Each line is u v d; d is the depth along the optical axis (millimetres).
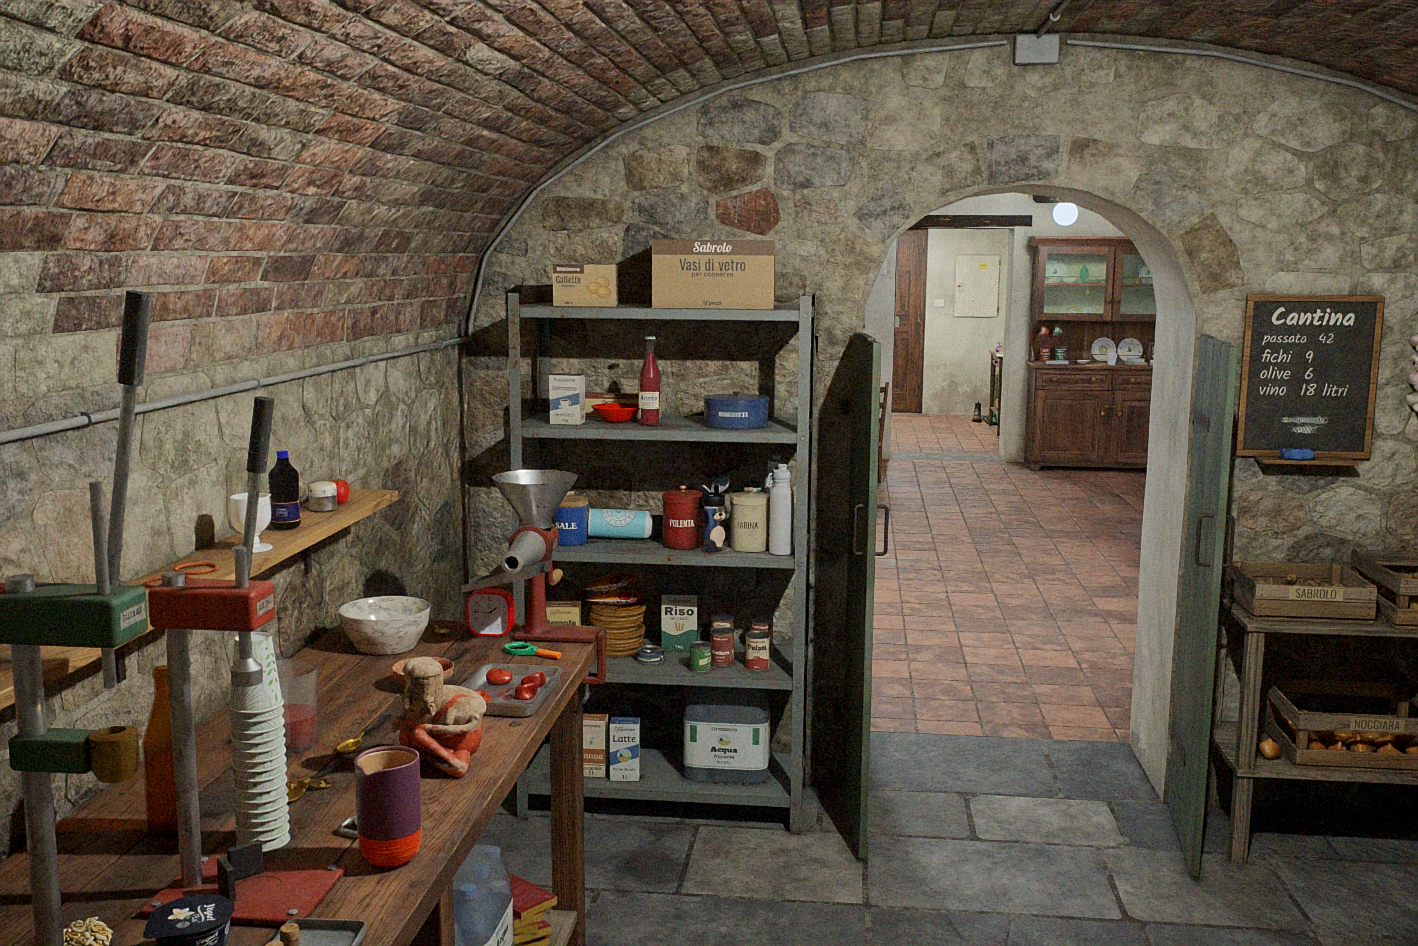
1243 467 4114
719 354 4236
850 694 4138
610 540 4154
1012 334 11310
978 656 5900
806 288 4172
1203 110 3952
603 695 4475
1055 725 5043
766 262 3839
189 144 2147
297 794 2237
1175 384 4299
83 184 1957
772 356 4216
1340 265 3984
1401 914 3600
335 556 3273
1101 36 3952
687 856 3917
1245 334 4026
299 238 2830
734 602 4368
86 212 2027
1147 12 3568
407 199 3282
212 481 2629
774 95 4085
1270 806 4287
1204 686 3675
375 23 2194
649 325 4241
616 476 4339
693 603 4244
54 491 2112
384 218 3243
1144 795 4383
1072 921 3548
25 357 2019
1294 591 3783
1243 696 3813
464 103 2935
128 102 1884
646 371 3963
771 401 4245
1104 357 11198
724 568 4349
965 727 5010
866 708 3789
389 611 3168
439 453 4063
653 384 3965
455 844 2060
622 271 4224
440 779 2313
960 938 3451
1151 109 3967
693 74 3819
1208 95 3947
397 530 3715
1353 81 3872
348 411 3333
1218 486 3587
